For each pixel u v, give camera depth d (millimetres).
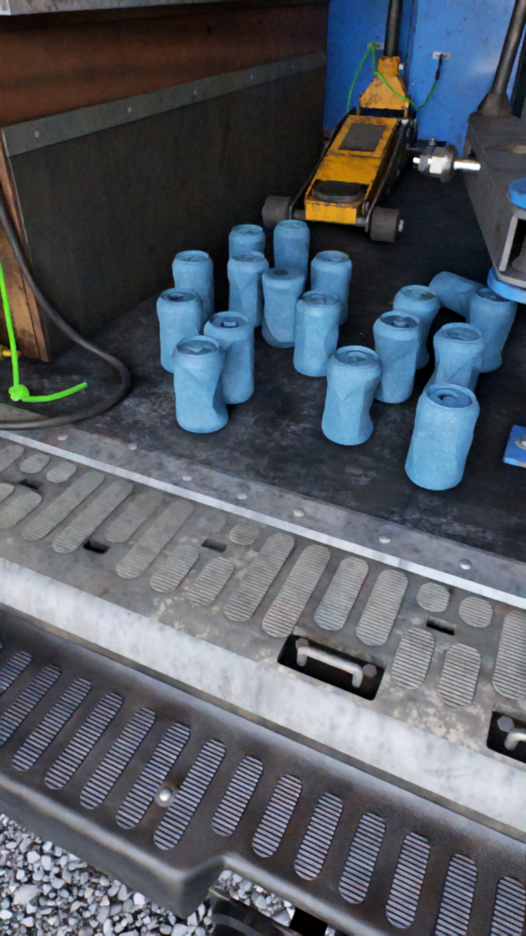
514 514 700
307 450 789
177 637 587
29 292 892
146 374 933
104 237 989
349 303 1140
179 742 592
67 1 738
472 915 487
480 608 601
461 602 607
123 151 976
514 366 963
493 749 505
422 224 1502
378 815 543
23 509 704
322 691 541
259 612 597
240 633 578
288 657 571
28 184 824
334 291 1022
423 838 528
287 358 976
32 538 669
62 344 967
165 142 1066
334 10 1843
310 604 605
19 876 904
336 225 1490
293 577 629
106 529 683
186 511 705
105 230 987
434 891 499
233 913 509
